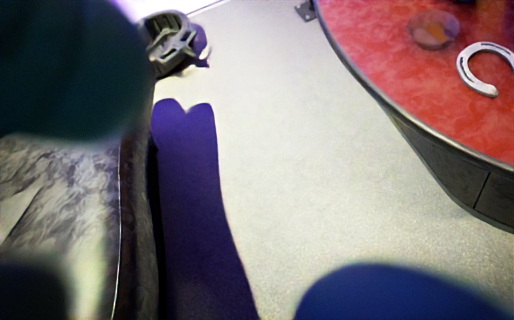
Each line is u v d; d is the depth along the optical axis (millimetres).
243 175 1061
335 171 1006
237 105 1353
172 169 1123
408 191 874
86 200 588
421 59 635
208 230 892
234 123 1274
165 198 1014
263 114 1285
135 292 475
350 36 747
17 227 575
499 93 509
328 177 992
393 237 767
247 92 1405
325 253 773
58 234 542
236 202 971
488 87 519
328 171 1012
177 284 772
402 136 1052
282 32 1700
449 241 721
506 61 561
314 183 984
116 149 717
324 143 1112
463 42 639
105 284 467
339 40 744
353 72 663
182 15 1745
